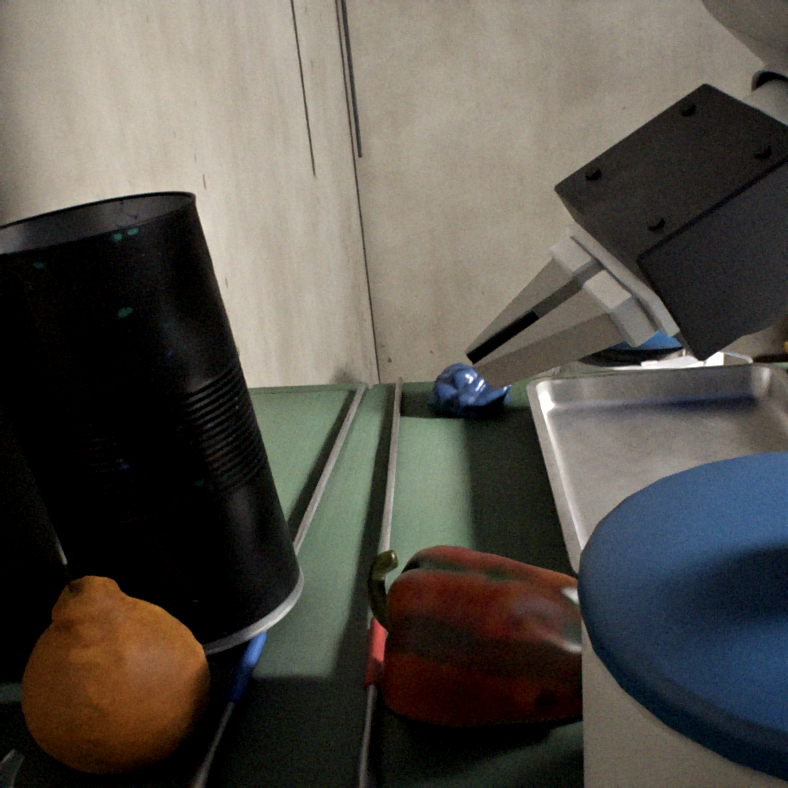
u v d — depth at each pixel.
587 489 0.577
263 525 0.463
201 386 0.426
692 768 0.165
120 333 0.400
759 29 0.370
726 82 1.579
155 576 0.441
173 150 0.776
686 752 0.165
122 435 0.414
